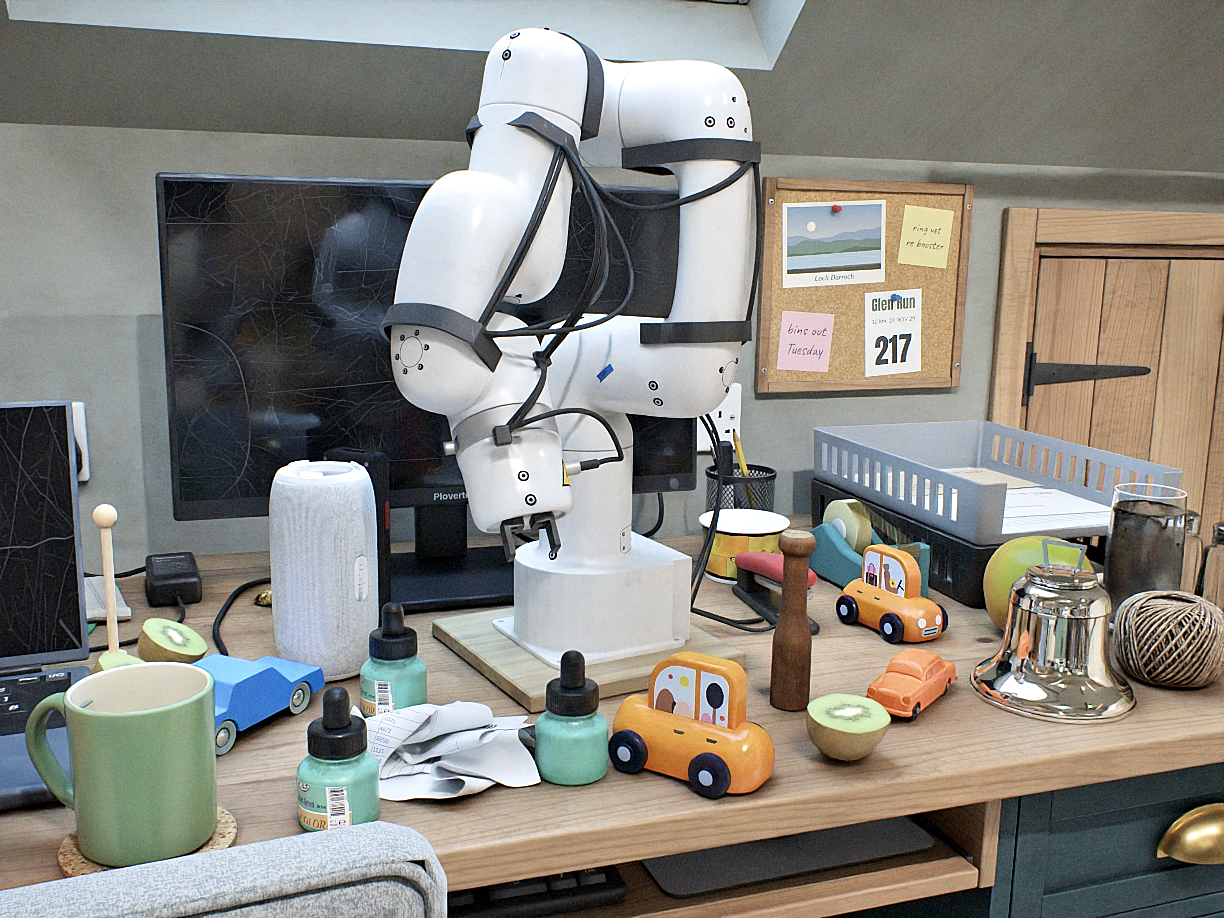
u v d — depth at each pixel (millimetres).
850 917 1128
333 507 933
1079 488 1389
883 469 1328
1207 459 1802
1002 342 1621
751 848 910
